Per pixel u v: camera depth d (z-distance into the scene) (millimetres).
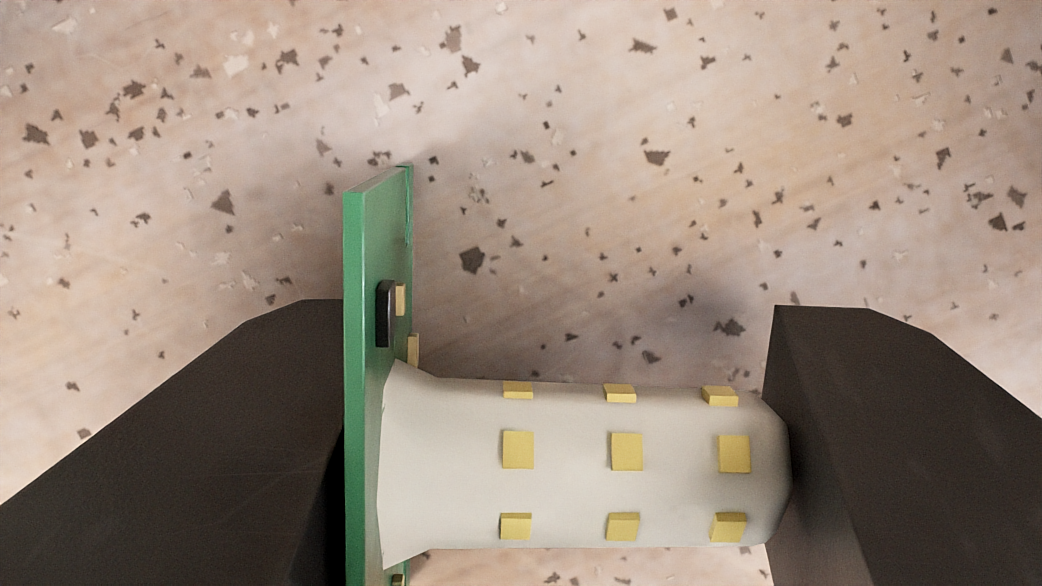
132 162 107
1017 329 114
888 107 108
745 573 121
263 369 88
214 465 76
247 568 65
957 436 77
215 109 106
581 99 107
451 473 81
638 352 114
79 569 66
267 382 86
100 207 108
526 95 107
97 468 76
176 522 70
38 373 113
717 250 111
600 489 82
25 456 115
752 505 83
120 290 111
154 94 106
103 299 111
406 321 104
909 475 73
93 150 107
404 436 81
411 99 107
